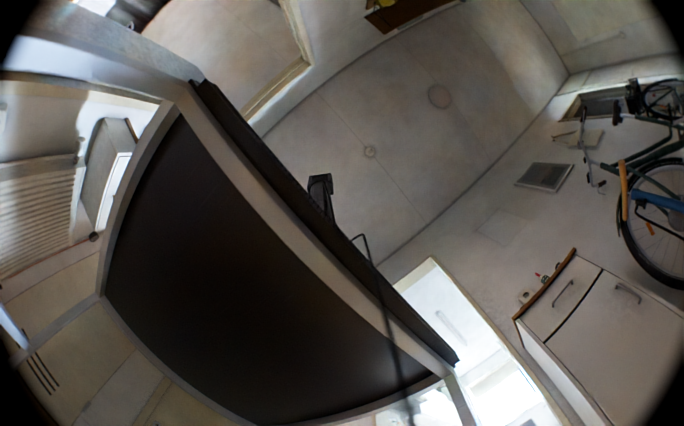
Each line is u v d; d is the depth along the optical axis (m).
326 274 0.391
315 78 1.795
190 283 0.446
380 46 1.934
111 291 0.476
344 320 0.464
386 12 1.194
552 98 1.971
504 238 1.303
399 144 2.187
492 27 1.779
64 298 0.318
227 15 1.751
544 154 1.495
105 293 0.483
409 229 2.391
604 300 0.272
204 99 0.352
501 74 1.954
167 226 0.412
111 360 0.404
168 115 0.326
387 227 2.383
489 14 1.720
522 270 0.977
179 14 1.642
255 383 0.540
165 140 0.367
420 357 0.452
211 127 0.329
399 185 2.282
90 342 0.348
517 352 0.623
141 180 0.385
